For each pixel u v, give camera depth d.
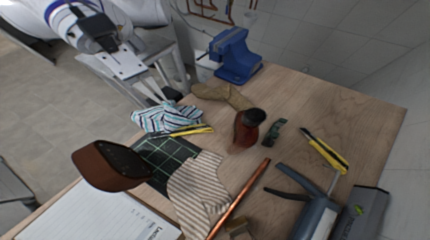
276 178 0.329
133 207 0.303
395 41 0.663
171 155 0.356
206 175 0.330
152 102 1.110
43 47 1.983
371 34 0.685
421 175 0.269
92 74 1.713
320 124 0.393
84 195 0.316
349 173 0.331
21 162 1.221
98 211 0.301
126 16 0.341
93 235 0.281
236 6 0.888
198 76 1.516
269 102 0.431
